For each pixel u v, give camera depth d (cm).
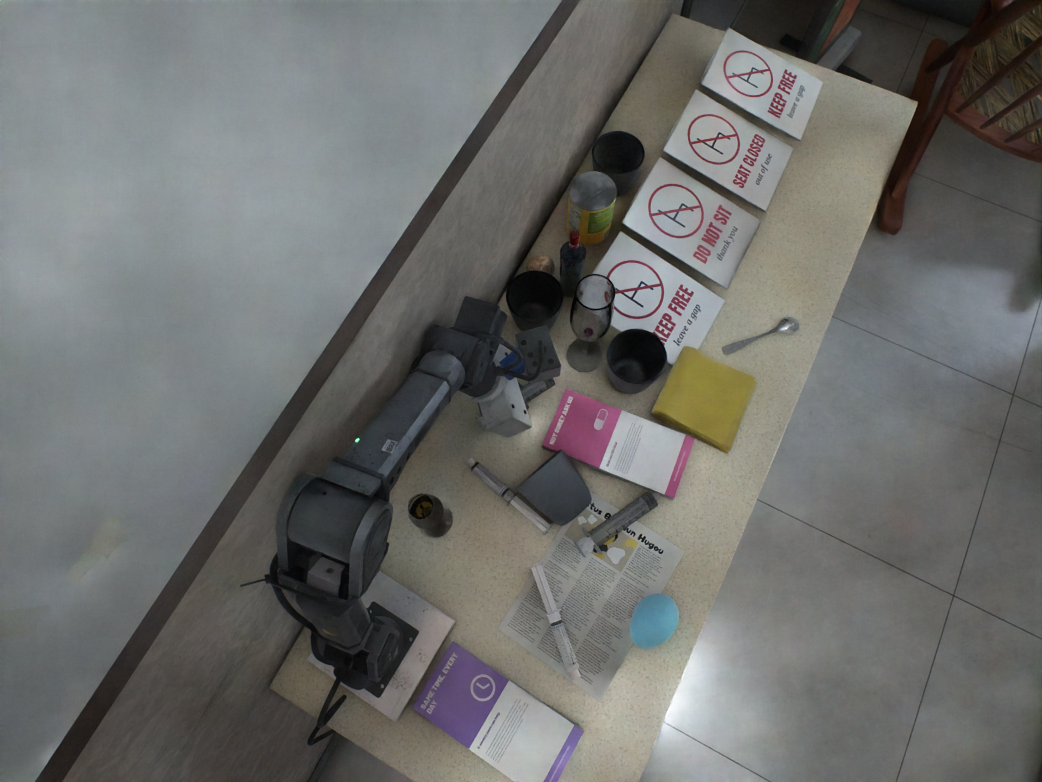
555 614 88.6
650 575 91.8
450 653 87.7
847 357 180.8
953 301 185.6
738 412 98.8
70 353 35.3
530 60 75.1
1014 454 170.2
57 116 28.9
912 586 159.9
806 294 106.0
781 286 106.6
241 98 38.3
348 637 65.5
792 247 109.0
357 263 59.8
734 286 106.8
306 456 68.3
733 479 96.1
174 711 66.6
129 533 47.0
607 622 89.9
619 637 89.2
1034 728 148.5
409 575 92.9
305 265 52.3
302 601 57.3
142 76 31.8
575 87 94.7
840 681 153.3
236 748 89.2
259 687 86.7
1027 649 154.3
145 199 35.3
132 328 38.6
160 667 59.9
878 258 191.0
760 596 160.3
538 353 84.3
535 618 90.3
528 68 75.6
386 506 55.8
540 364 83.6
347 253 57.4
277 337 53.2
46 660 44.7
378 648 71.9
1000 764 146.3
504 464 97.9
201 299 42.9
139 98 32.2
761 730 150.3
